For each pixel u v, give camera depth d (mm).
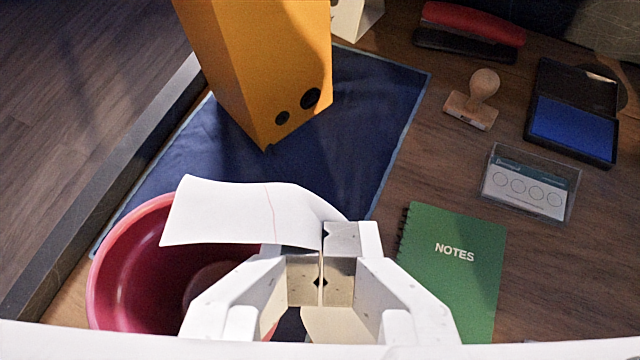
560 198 383
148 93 1489
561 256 365
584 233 374
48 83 1558
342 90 476
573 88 457
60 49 1657
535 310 343
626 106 446
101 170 406
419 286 77
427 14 458
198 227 88
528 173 398
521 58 490
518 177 396
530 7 486
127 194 424
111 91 1508
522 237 377
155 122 433
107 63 1587
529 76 475
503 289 354
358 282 88
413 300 73
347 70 491
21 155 1385
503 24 453
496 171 399
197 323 67
